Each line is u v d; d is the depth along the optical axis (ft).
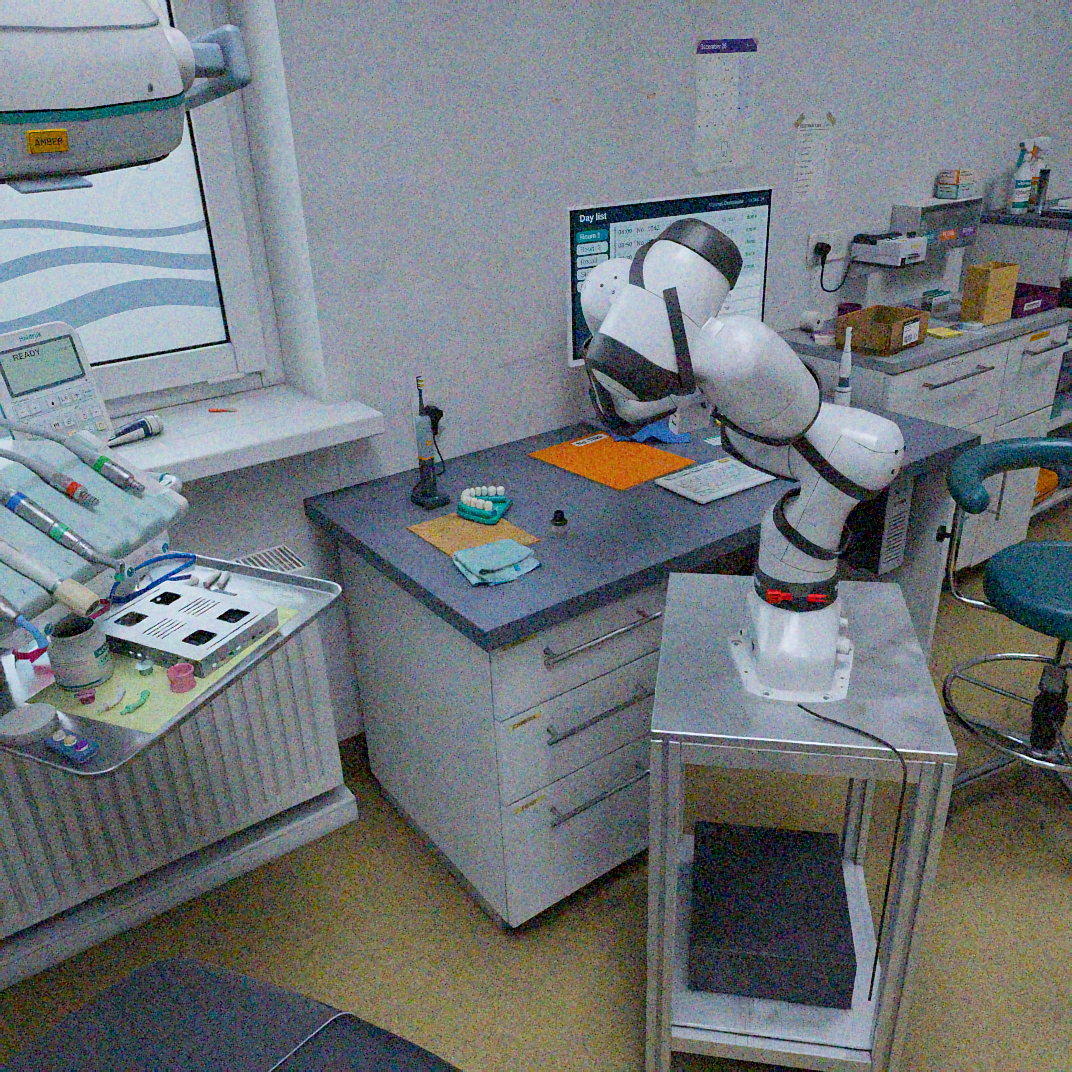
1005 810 7.024
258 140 6.210
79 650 3.778
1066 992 5.616
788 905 5.250
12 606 3.088
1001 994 5.621
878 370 8.011
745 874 5.468
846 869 5.911
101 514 3.683
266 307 6.762
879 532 7.549
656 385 3.490
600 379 3.566
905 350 8.224
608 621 5.535
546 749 5.576
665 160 7.541
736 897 5.316
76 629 3.934
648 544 5.736
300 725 6.528
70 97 1.799
